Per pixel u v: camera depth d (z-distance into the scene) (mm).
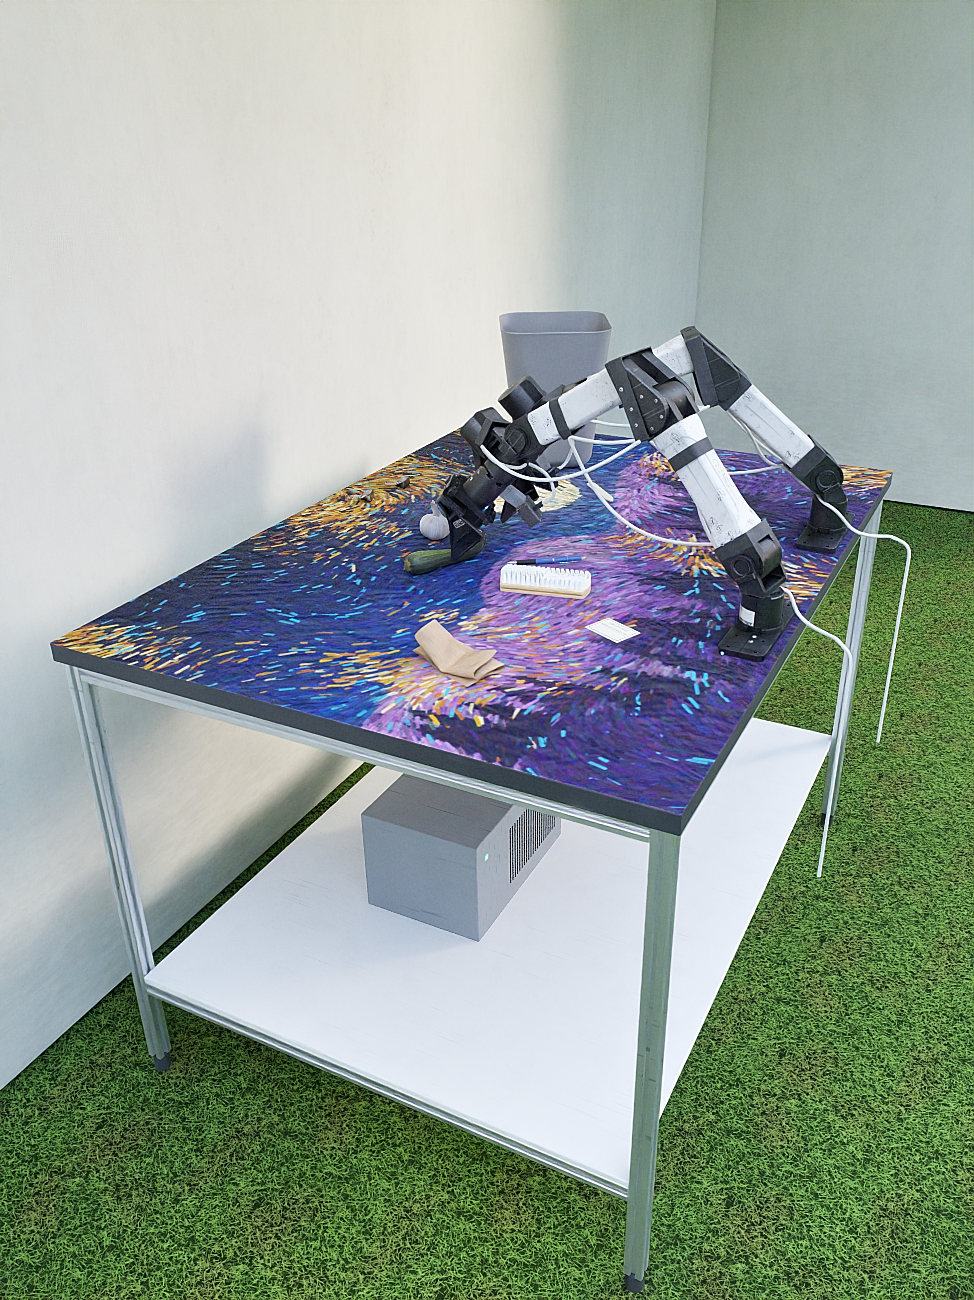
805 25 4205
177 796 2330
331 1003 1914
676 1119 1978
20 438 1797
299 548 2012
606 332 2235
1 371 1740
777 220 4537
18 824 1954
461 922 2042
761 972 2300
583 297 3719
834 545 1960
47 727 1970
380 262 2613
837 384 4698
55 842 2042
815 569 1892
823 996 2237
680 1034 1840
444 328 2938
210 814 2444
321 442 2543
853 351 4614
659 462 2432
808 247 4526
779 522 2094
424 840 1997
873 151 4276
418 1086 1753
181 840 2371
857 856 2637
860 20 4118
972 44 3992
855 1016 2189
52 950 2090
